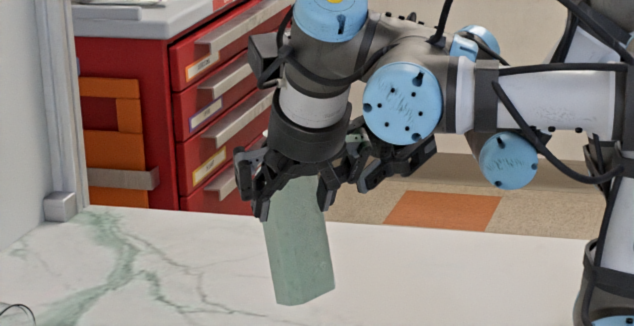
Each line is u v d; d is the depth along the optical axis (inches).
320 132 49.12
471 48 46.01
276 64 47.21
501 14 161.64
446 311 67.36
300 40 46.28
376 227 78.69
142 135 96.87
